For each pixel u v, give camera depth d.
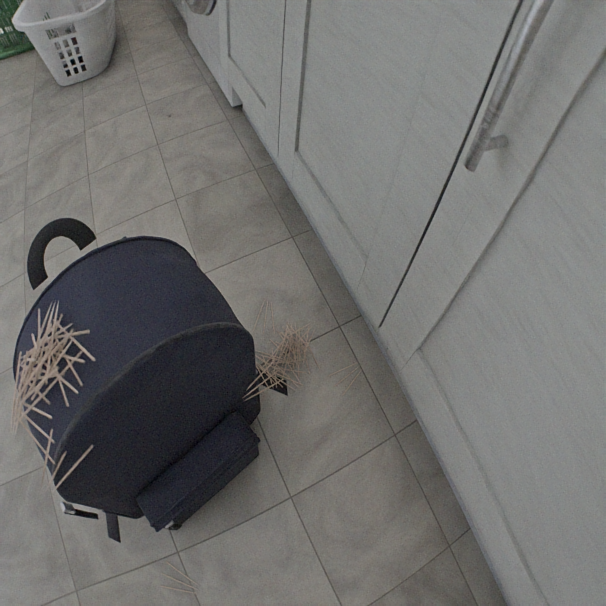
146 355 0.296
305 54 0.526
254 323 0.775
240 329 0.396
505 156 0.273
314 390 0.722
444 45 0.282
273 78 0.651
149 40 1.327
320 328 0.780
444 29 0.273
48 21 0.925
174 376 0.337
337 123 0.525
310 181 0.667
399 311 0.532
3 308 0.742
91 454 0.308
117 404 0.293
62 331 0.277
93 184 0.926
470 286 0.386
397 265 0.498
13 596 0.491
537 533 0.364
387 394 0.727
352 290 0.809
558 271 0.266
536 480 0.352
